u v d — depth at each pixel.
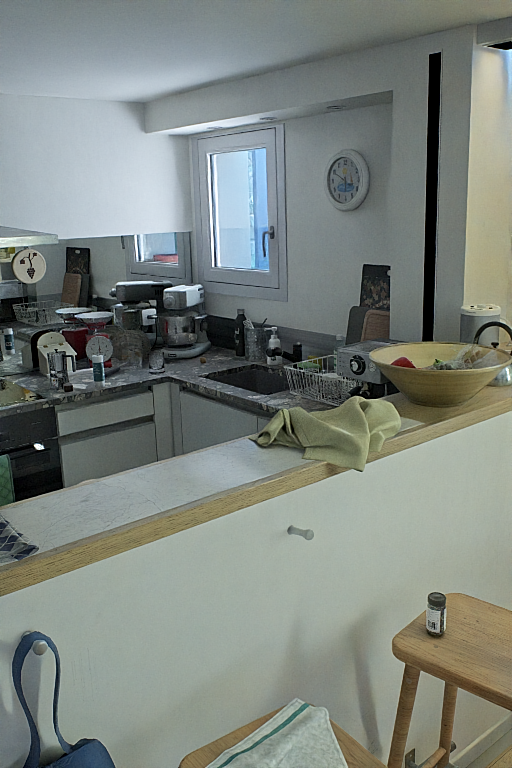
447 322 2.615
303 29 2.339
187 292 3.880
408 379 1.851
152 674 1.370
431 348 2.126
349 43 2.571
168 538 1.339
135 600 1.315
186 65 2.882
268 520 1.498
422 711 2.016
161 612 1.358
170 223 4.116
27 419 3.132
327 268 3.426
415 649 1.530
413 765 2.001
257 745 1.259
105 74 3.017
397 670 1.900
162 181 4.037
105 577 1.265
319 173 3.356
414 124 2.571
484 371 1.790
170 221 4.114
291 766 1.217
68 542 1.205
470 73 2.366
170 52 2.627
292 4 2.037
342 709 1.774
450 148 2.476
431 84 2.482
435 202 2.557
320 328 3.537
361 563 1.723
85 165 3.732
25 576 1.139
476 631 1.586
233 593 1.470
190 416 3.481
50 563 1.163
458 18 2.253
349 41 2.538
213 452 1.620
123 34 2.327
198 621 1.422
